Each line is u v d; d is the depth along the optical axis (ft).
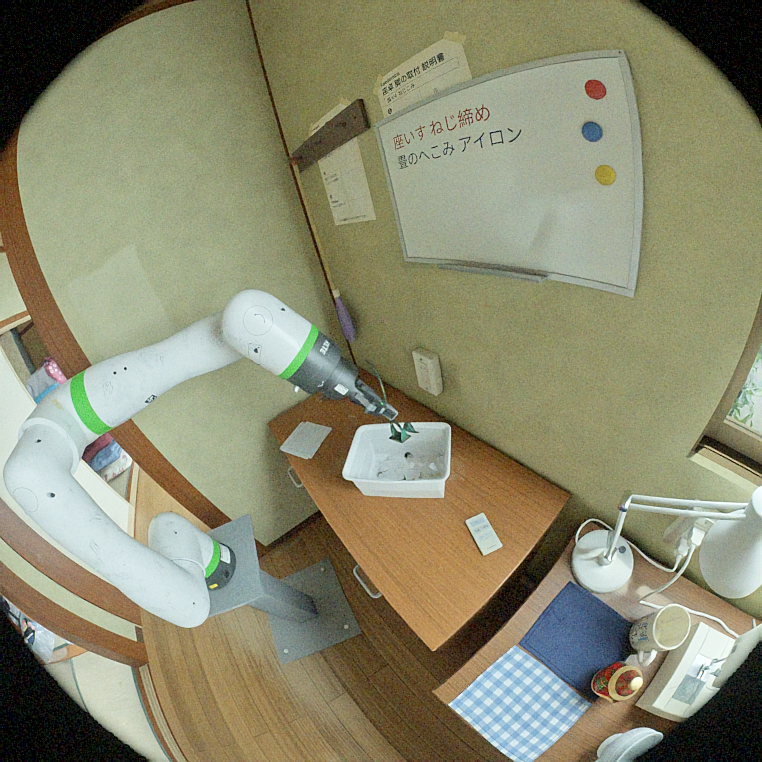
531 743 0.573
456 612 1.328
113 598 2.697
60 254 1.346
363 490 2.100
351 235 2.345
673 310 0.778
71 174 1.102
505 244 1.260
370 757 1.444
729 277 0.523
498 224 1.224
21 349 4.707
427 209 1.512
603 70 0.439
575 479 1.684
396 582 1.564
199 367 1.452
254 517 3.778
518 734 0.649
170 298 2.245
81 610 1.816
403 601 1.451
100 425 1.103
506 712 0.788
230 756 1.177
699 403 0.806
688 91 0.263
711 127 0.288
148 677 2.006
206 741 1.300
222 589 1.902
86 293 1.661
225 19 1.093
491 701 0.868
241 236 2.466
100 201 1.437
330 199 2.268
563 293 1.180
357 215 2.108
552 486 1.838
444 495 2.029
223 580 1.926
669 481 1.053
